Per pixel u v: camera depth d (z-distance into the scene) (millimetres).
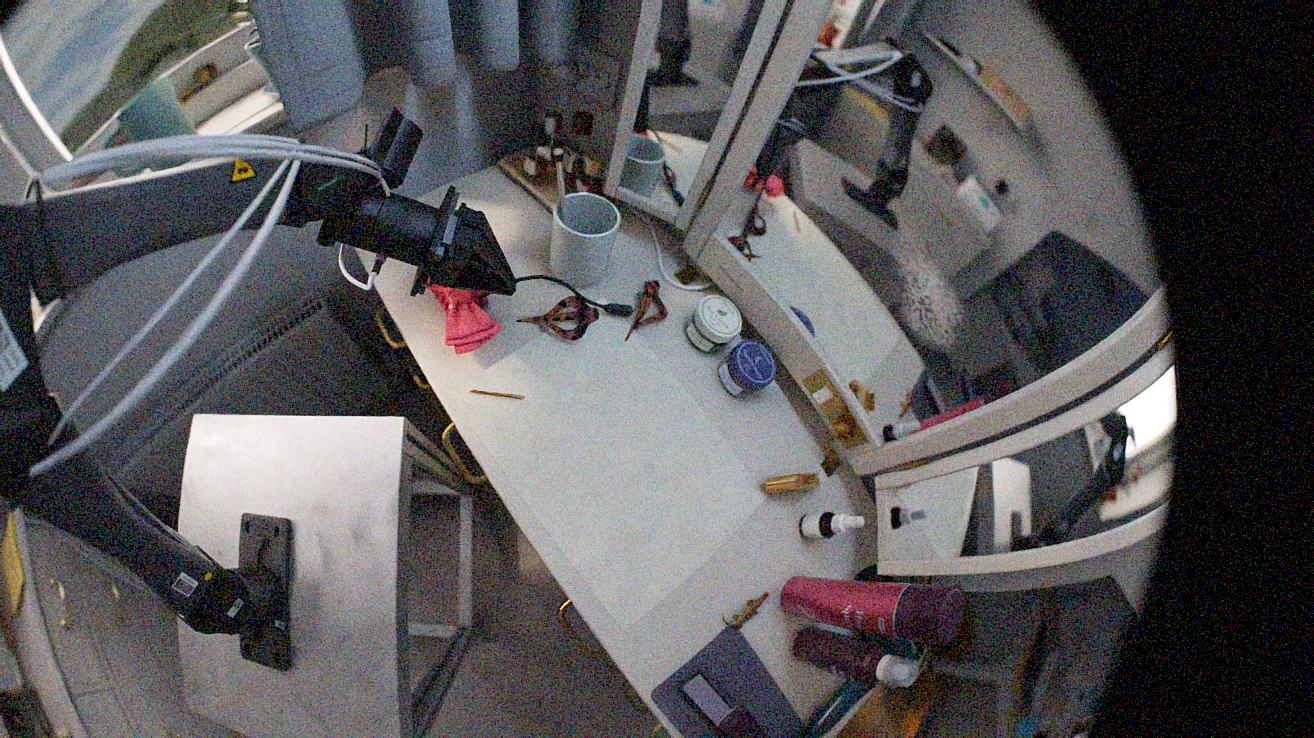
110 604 436
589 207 430
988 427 169
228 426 408
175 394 601
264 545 351
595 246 403
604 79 420
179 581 185
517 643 992
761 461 408
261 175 165
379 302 878
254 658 308
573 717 909
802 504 390
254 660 307
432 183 663
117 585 488
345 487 388
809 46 154
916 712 507
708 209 382
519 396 423
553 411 427
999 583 184
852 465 365
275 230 533
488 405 429
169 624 587
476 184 550
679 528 385
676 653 340
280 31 188
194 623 204
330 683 315
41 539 310
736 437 418
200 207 136
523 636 1000
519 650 985
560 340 456
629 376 442
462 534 968
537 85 554
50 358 312
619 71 393
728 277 420
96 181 272
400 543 383
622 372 443
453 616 1017
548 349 452
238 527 367
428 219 307
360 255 504
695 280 491
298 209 210
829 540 373
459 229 317
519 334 458
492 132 624
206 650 311
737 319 416
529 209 529
